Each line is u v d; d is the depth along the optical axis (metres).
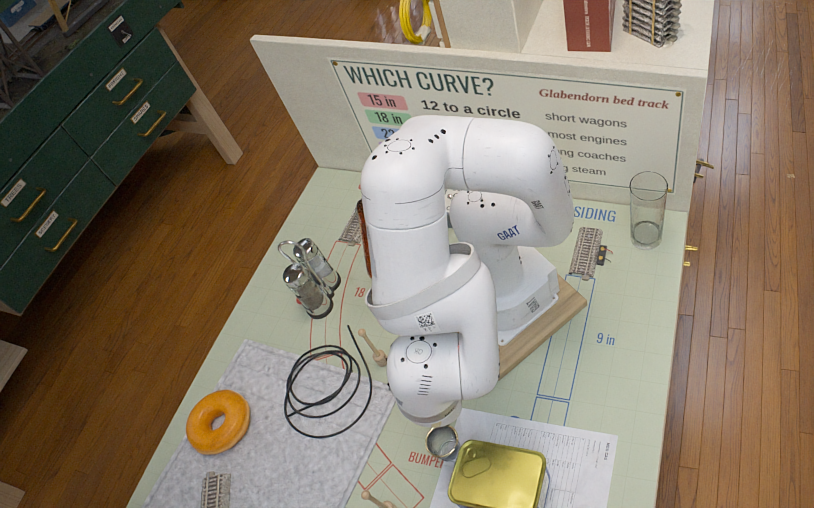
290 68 1.048
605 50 0.949
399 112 1.086
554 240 0.784
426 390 0.621
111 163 1.756
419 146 0.568
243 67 2.875
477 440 0.808
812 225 2.172
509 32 0.928
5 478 1.611
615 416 0.912
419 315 0.587
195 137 2.565
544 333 0.986
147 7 1.812
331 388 0.943
